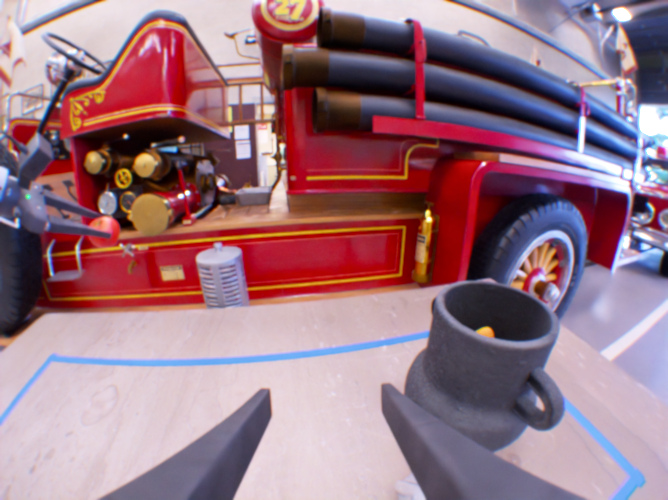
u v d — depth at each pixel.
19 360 0.397
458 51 0.806
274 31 0.852
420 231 1.112
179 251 1.062
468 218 0.911
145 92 0.751
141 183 1.027
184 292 1.128
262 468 0.310
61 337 0.523
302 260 1.189
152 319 0.661
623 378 0.357
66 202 0.336
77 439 0.279
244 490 0.274
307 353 0.566
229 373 0.497
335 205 1.281
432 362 0.333
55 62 0.893
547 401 0.217
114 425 0.330
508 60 0.839
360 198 1.293
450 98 0.910
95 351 0.501
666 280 2.054
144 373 0.466
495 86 0.878
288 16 0.818
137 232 0.984
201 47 1.003
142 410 0.376
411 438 0.050
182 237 1.046
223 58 3.465
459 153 1.074
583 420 0.306
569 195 1.377
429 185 1.150
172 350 0.548
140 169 0.880
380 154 1.072
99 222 0.394
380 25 0.729
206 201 1.504
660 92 3.672
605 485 0.183
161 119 0.851
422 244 1.116
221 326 0.654
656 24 2.218
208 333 0.622
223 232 1.077
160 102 0.791
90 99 0.697
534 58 2.086
